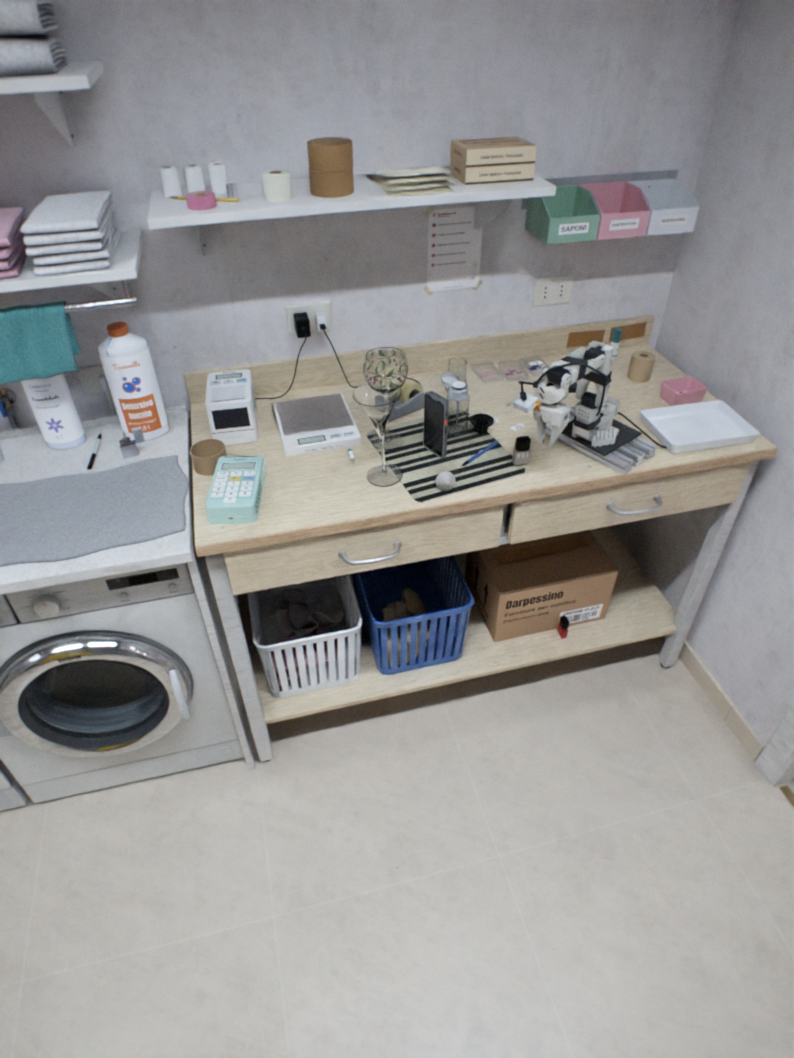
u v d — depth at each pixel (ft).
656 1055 4.619
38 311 4.448
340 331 5.912
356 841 5.837
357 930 5.284
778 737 5.959
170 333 5.546
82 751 5.527
